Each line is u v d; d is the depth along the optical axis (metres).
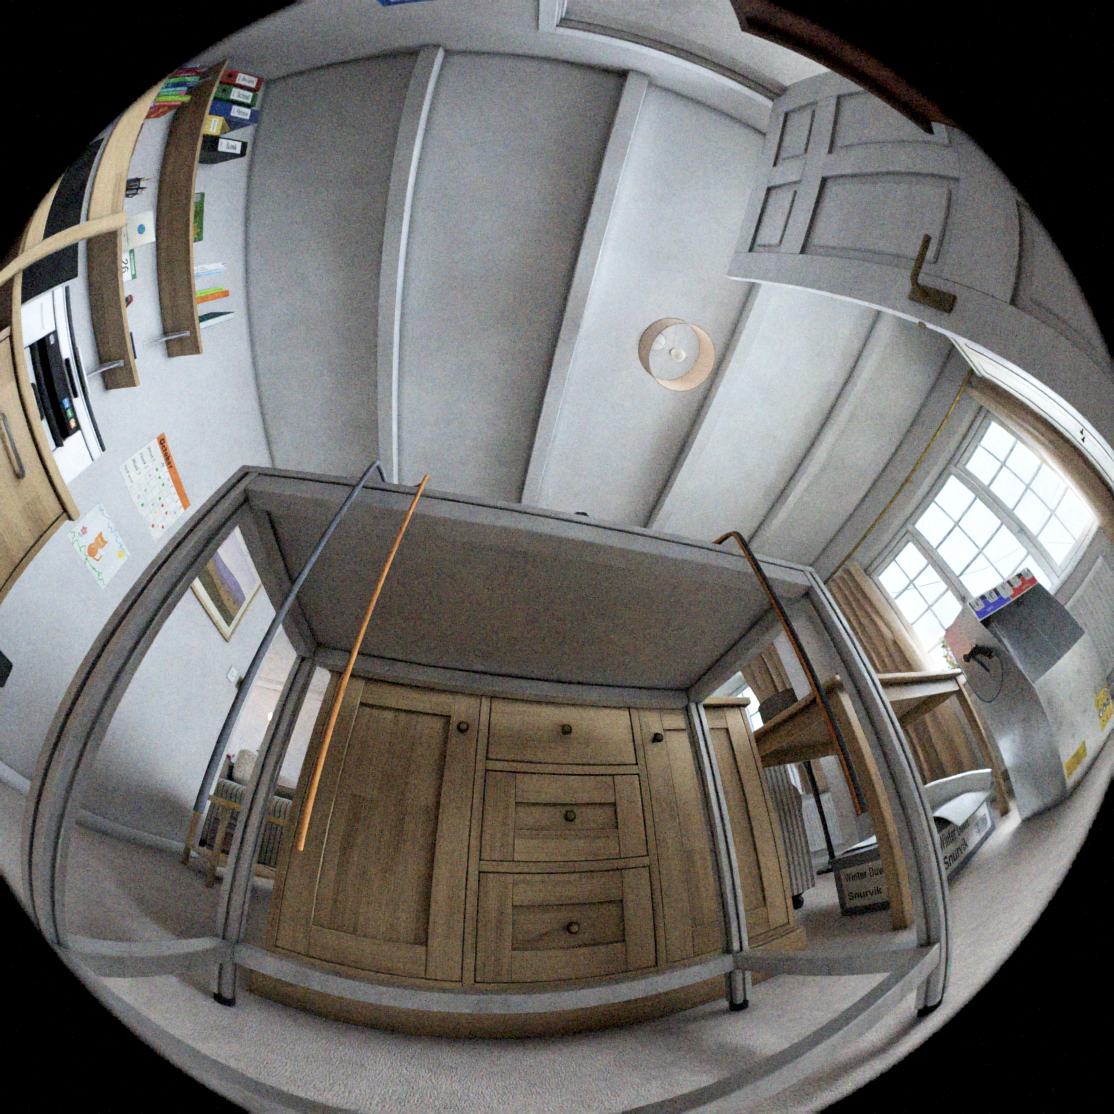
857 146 0.306
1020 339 0.170
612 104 0.777
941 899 0.145
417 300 1.468
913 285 0.337
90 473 0.727
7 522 0.214
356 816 0.606
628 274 1.382
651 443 2.030
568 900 0.562
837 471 2.062
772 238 0.778
